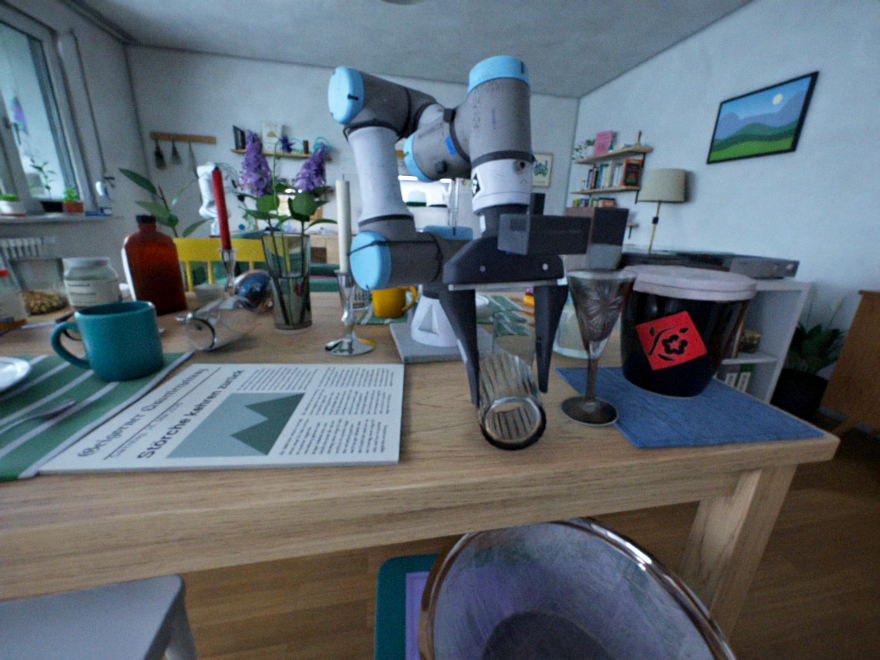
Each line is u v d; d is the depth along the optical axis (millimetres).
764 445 407
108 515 278
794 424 446
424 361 591
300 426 395
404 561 566
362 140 522
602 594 528
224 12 2775
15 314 660
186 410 416
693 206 2820
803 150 2092
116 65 3279
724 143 2544
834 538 1194
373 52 3352
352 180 4112
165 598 497
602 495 430
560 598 520
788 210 2173
